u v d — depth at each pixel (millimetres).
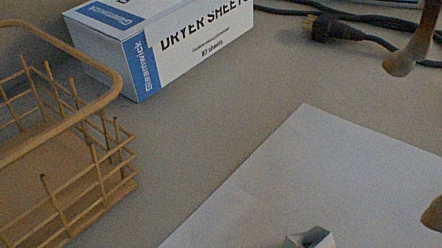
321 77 376
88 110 204
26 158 312
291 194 268
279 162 292
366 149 296
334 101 346
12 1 369
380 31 435
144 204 273
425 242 233
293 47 423
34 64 411
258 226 250
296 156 296
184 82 388
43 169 301
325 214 253
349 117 327
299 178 279
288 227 248
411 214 249
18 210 272
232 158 301
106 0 382
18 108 375
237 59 413
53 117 360
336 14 462
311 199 264
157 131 333
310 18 439
